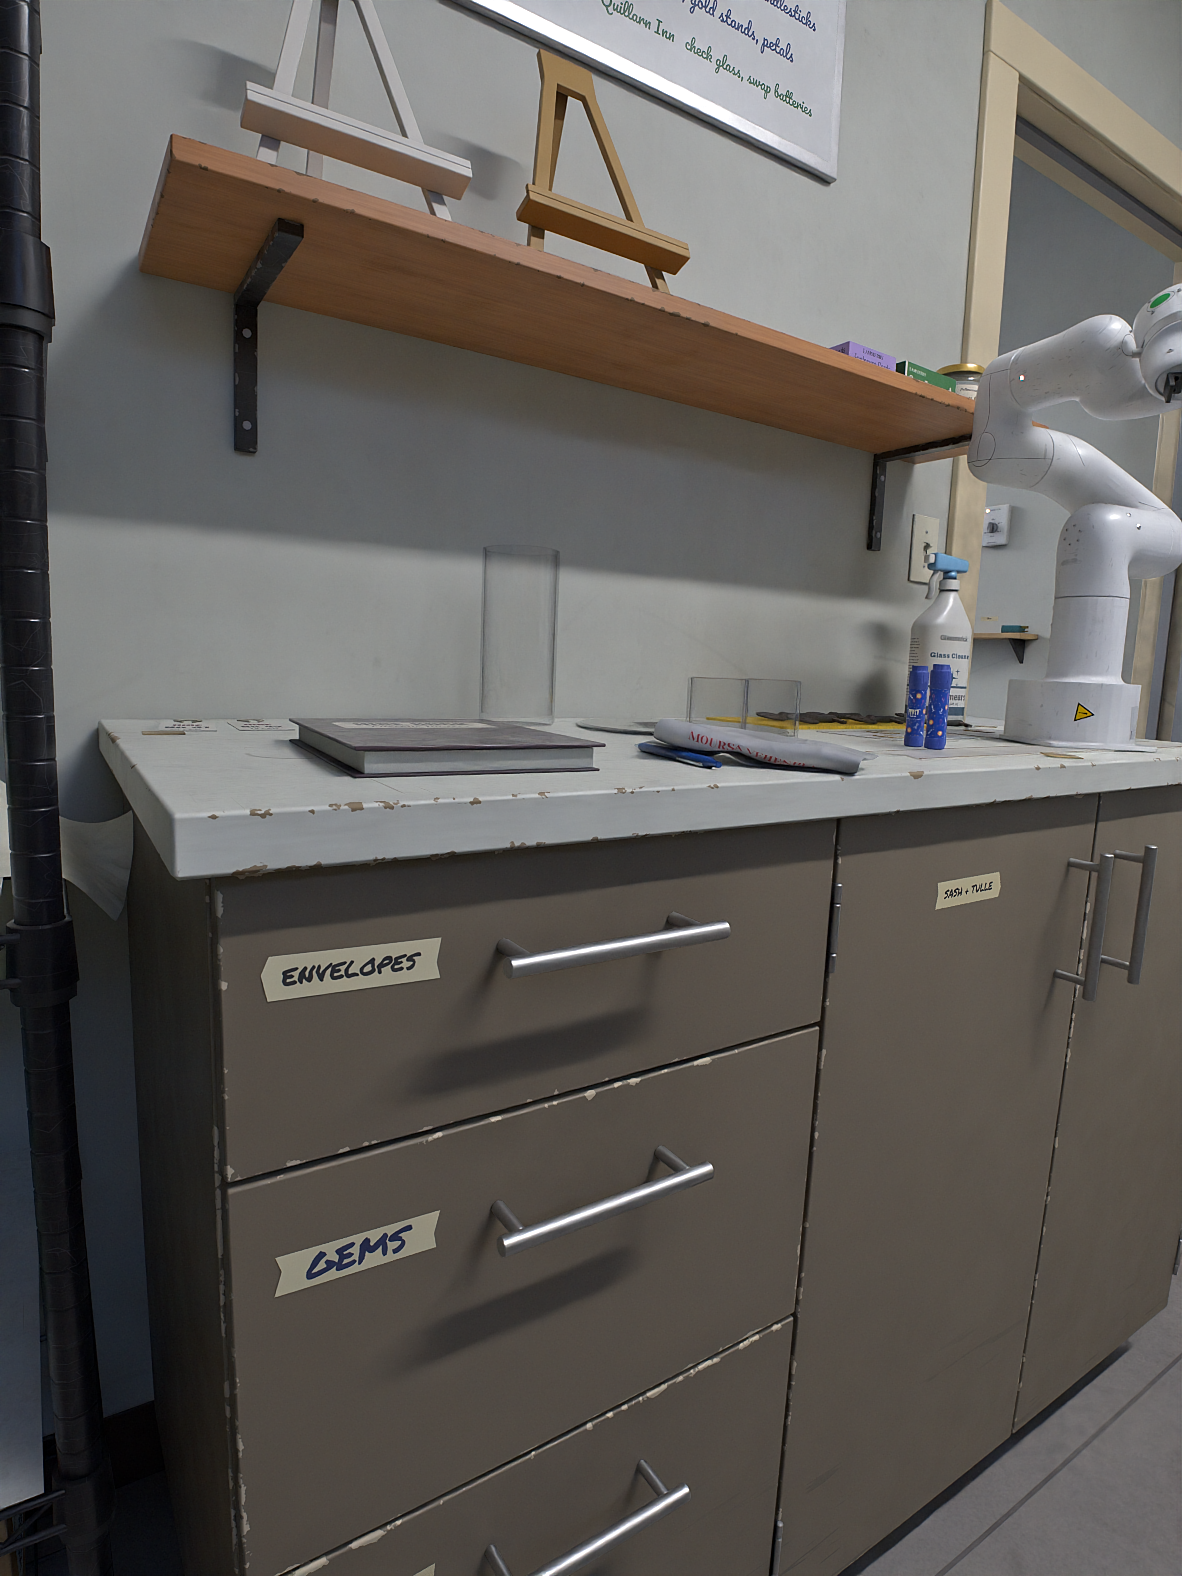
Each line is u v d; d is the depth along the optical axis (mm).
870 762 734
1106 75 1642
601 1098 570
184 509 877
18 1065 862
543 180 869
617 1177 588
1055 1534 955
